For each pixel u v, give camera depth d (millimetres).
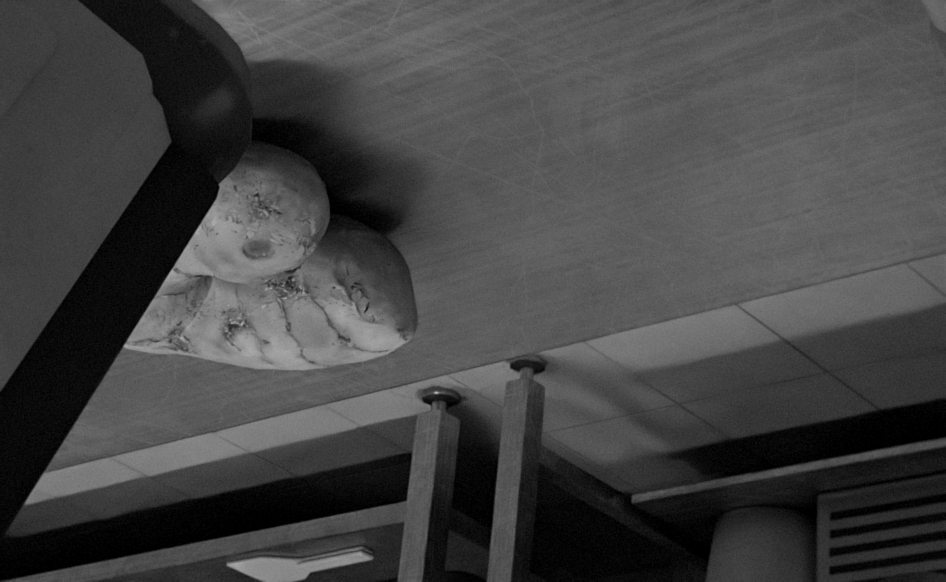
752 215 522
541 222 538
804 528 2513
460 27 464
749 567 2484
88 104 75
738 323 2356
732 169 503
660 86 475
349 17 466
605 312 579
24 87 73
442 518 2544
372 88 491
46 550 3368
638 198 521
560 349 2473
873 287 2242
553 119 493
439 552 2525
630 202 524
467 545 2606
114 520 3200
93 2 78
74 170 73
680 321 2370
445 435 2587
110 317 72
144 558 2871
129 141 76
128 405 681
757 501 2516
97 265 73
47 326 70
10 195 70
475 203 534
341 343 532
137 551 3316
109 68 77
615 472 2786
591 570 3134
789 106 476
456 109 495
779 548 2490
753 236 531
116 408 684
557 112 490
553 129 497
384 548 2653
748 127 486
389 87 490
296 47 480
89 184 73
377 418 2724
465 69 479
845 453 2638
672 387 2528
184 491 3051
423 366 626
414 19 464
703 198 517
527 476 2428
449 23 463
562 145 503
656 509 2579
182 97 78
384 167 523
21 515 3233
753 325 2356
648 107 484
